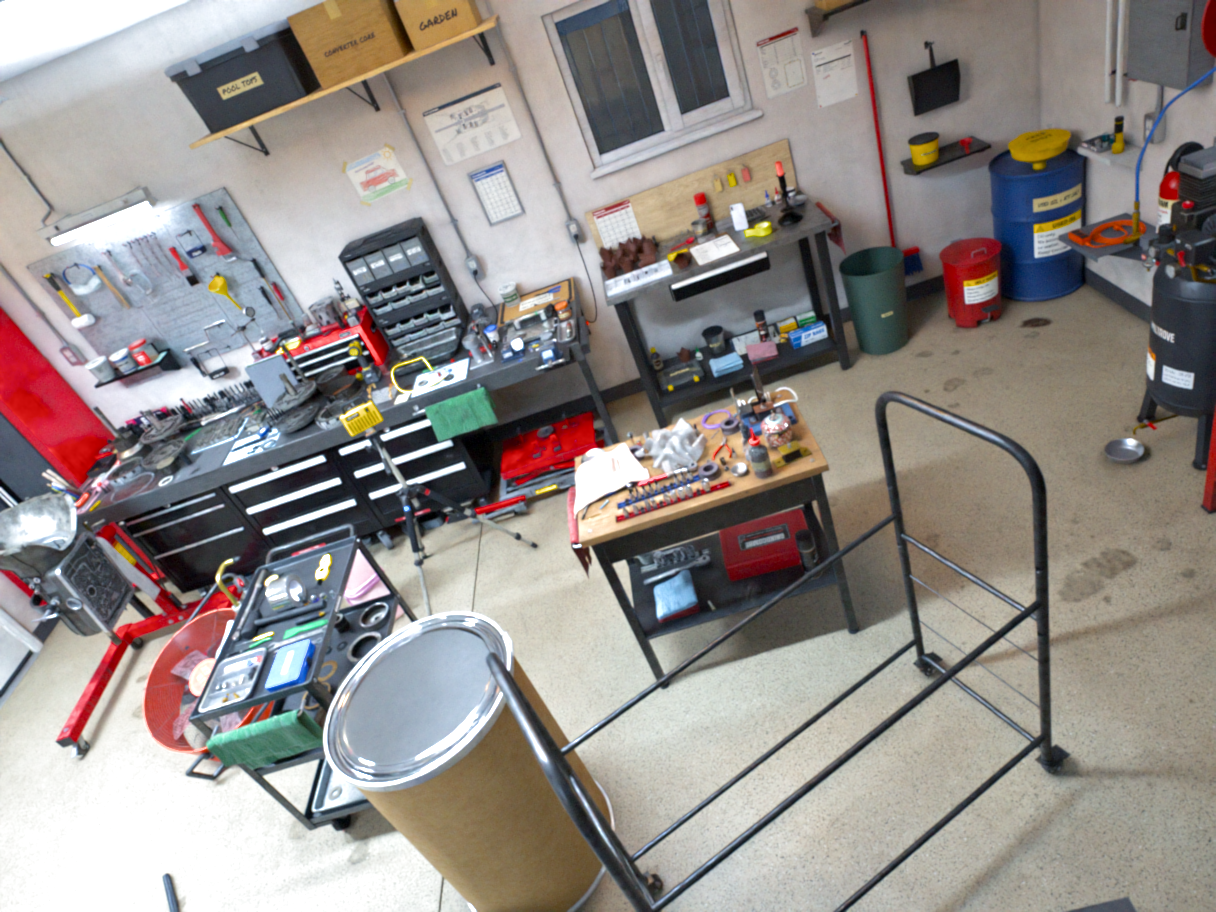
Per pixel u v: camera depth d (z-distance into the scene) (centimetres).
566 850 236.5
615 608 346.7
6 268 415.8
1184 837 208.2
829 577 280.9
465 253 432.0
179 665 354.7
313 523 426.4
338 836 298.7
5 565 345.7
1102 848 212.4
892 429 381.3
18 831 360.0
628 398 489.6
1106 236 358.8
